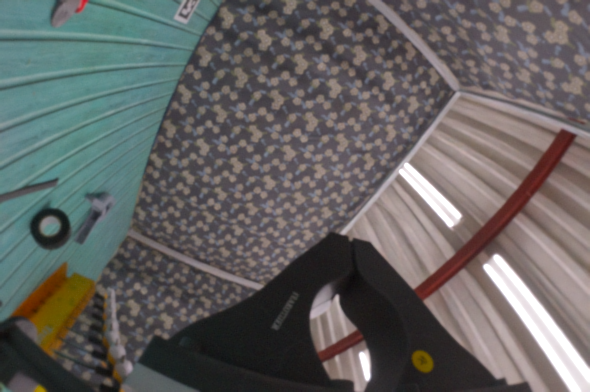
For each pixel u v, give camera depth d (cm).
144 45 33.6
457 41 51.9
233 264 104.5
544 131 177.3
